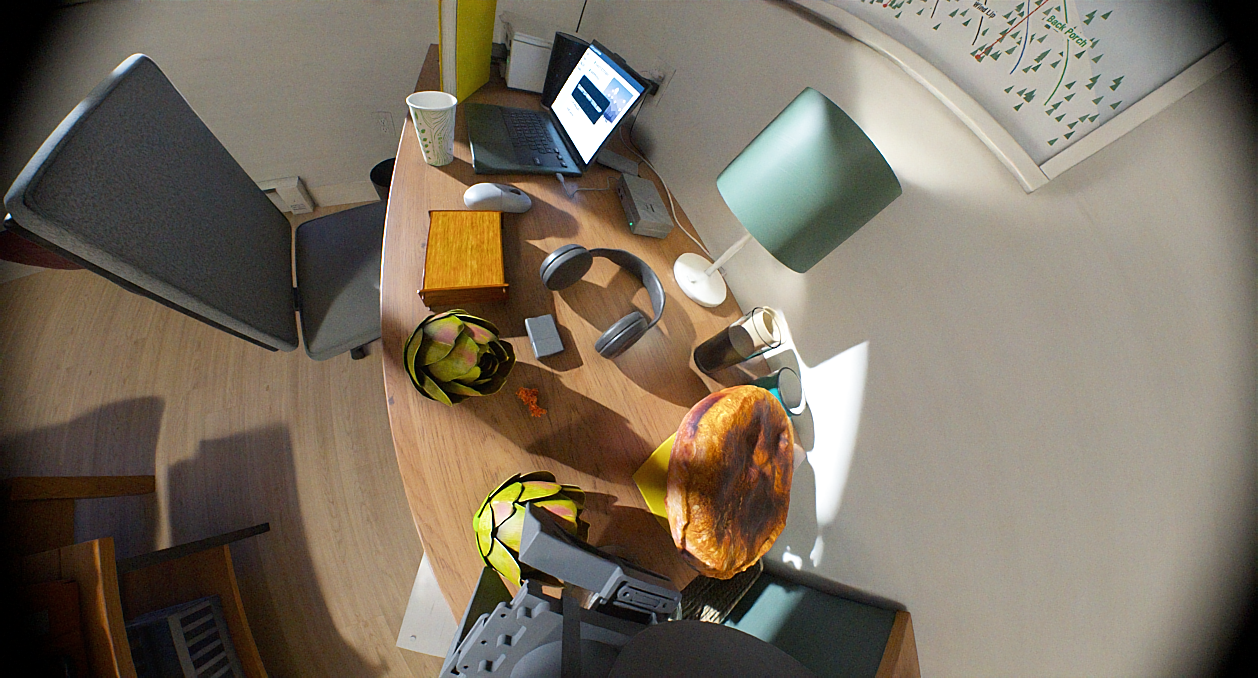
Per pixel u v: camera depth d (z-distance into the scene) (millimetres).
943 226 219
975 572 193
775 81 335
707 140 506
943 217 216
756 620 456
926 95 176
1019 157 115
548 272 296
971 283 206
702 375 414
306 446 507
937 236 230
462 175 352
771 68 329
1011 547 157
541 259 360
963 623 187
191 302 120
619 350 297
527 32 419
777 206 257
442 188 325
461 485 212
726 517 203
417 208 293
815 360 439
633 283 424
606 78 390
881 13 158
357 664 321
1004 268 168
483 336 200
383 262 247
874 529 357
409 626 447
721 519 194
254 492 365
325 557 419
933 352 264
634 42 570
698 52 429
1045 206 113
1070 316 112
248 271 216
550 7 547
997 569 166
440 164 336
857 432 384
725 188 301
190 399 306
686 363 408
